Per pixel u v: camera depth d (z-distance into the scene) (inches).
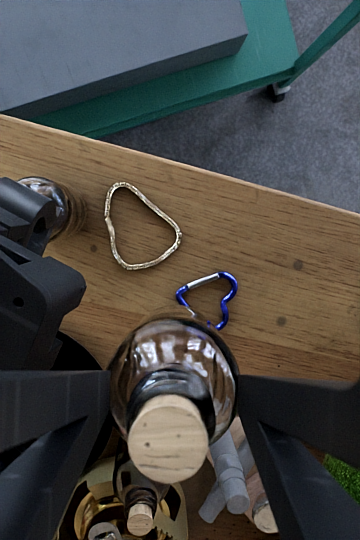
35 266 4.27
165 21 29.61
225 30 30.07
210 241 11.67
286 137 44.30
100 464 12.43
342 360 12.77
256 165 44.61
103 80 30.34
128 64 29.96
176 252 11.65
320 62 43.08
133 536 10.76
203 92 34.53
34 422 2.37
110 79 30.62
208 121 43.27
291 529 2.57
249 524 13.64
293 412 2.65
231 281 11.73
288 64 34.67
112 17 29.25
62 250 11.36
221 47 31.42
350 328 12.58
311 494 2.69
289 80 37.13
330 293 12.30
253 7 33.56
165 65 31.46
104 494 11.61
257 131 43.91
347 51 43.09
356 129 44.78
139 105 34.29
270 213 11.67
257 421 3.41
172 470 2.84
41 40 29.14
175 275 11.78
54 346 4.77
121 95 34.01
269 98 43.35
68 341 11.37
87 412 3.35
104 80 30.41
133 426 2.84
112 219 11.32
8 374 2.47
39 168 10.89
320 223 11.85
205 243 11.67
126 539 10.71
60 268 4.53
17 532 2.34
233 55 34.16
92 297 11.69
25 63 29.34
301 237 11.88
